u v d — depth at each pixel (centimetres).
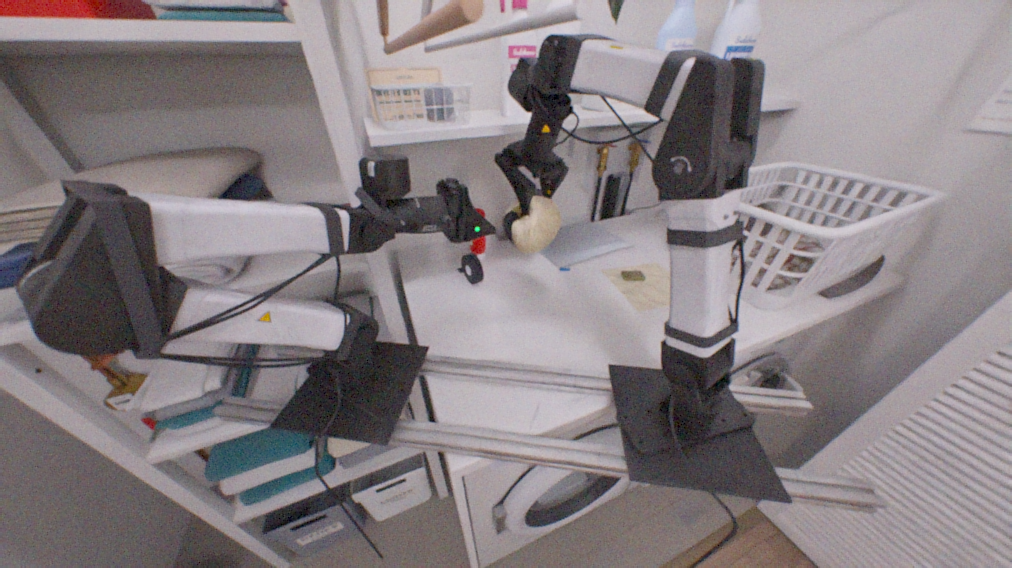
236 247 31.3
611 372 55.0
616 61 36.2
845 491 39.8
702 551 106.6
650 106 33.6
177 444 65.4
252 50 53.2
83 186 24.3
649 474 41.3
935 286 79.8
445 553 107.5
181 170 52.4
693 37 80.3
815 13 88.7
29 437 76.8
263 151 74.9
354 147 47.3
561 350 64.3
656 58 32.5
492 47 81.2
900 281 82.2
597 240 104.0
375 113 71.1
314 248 37.9
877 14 78.6
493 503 76.1
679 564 103.9
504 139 95.3
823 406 108.4
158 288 25.7
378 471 129.5
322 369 55.4
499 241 104.9
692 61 29.4
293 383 77.7
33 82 57.1
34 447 77.3
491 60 82.7
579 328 69.6
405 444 47.8
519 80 51.0
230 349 71.4
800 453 118.9
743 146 32.0
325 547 108.4
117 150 65.7
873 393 95.5
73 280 21.9
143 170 52.3
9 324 45.4
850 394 100.8
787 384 117.6
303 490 88.9
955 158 72.8
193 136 68.9
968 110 69.9
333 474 92.3
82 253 21.9
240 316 33.4
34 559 72.4
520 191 58.3
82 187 24.0
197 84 64.9
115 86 60.9
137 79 61.5
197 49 48.4
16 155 60.9
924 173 77.4
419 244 103.4
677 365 40.4
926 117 75.3
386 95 70.0
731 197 33.1
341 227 39.0
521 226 59.4
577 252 94.3
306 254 61.3
